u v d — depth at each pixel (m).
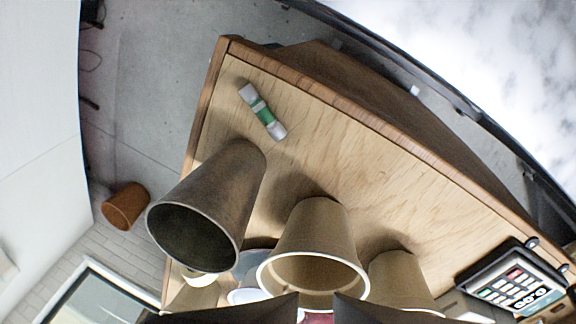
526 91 0.170
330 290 0.214
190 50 1.045
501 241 0.222
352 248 0.188
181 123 1.281
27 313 0.893
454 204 0.210
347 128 0.194
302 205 0.231
